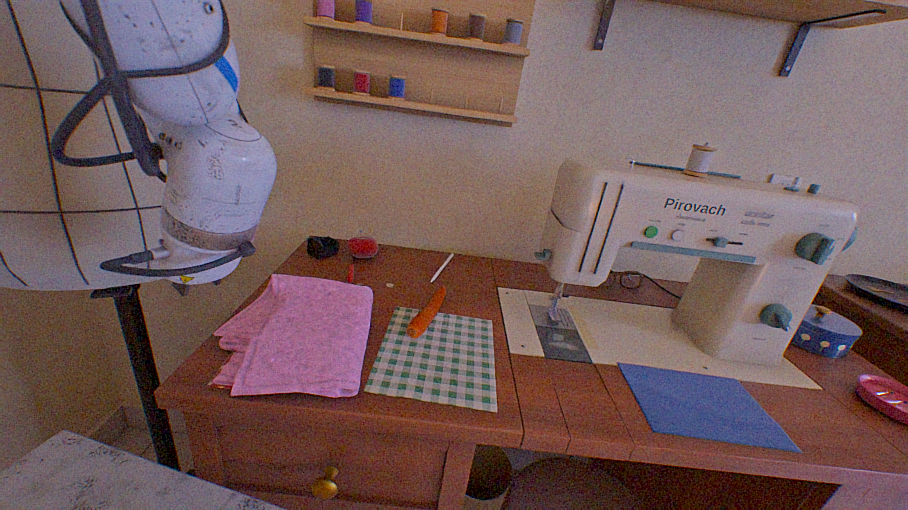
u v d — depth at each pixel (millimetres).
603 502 697
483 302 699
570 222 556
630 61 745
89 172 464
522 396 493
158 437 752
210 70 239
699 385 558
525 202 866
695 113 781
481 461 1108
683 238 552
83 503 308
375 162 837
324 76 716
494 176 843
